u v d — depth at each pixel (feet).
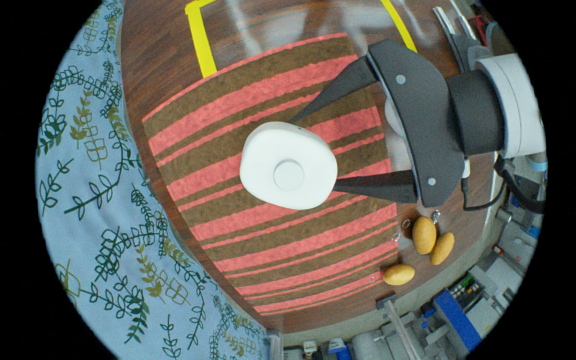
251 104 0.726
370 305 1.196
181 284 0.744
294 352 5.804
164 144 0.748
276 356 0.960
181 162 0.778
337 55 0.676
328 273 1.002
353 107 0.745
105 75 0.473
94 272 0.260
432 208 0.937
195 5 0.549
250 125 0.751
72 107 0.277
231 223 0.874
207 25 0.605
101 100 0.480
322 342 6.361
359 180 0.533
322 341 6.305
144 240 0.632
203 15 0.581
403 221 0.942
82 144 0.366
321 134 0.774
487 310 2.503
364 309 1.209
